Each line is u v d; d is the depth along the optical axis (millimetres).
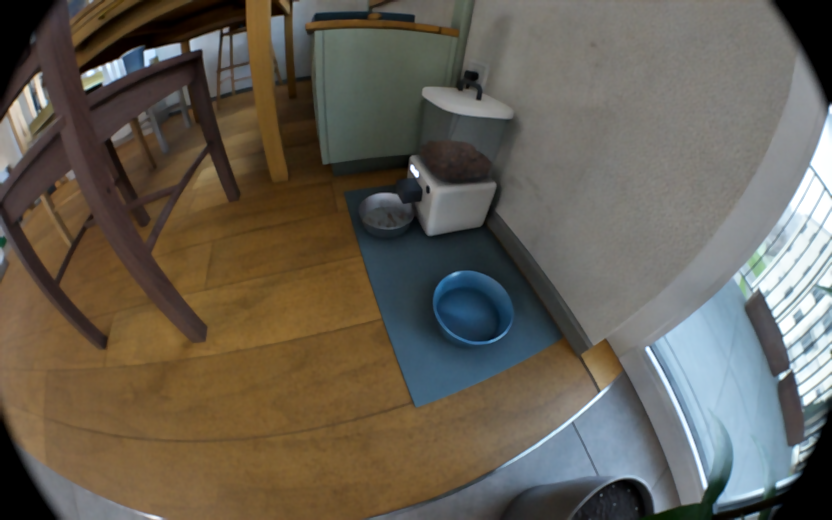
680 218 214
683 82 141
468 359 416
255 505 205
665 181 224
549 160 427
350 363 394
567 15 250
